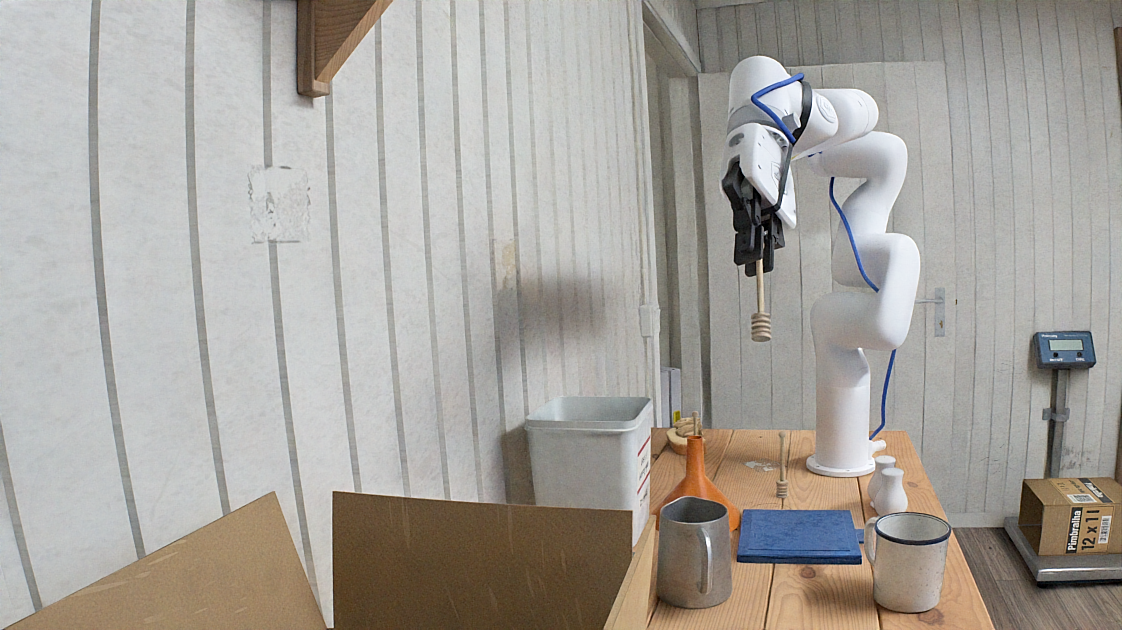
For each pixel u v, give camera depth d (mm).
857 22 2629
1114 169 2344
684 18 2533
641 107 1778
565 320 1214
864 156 1109
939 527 701
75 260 370
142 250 420
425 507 477
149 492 419
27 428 335
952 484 2711
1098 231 2398
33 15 327
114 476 400
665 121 2941
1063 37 2345
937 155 2480
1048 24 2358
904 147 1103
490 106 936
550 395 1141
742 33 2785
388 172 706
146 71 414
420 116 773
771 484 1120
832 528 887
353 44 558
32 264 341
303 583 475
